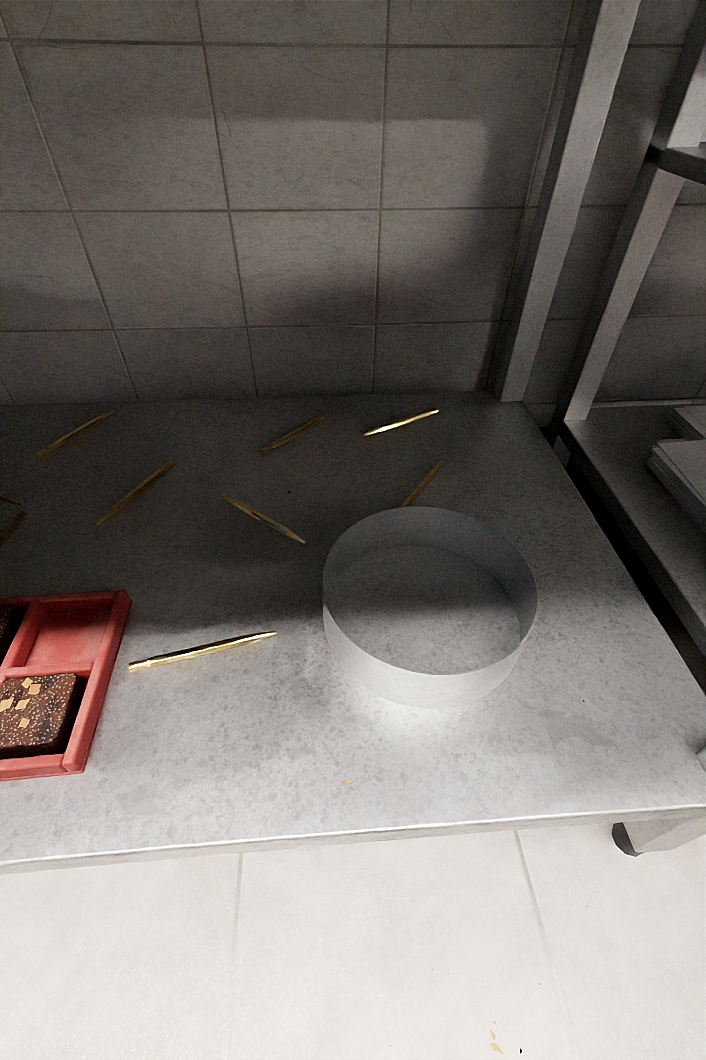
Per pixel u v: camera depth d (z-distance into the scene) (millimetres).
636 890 496
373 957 458
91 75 536
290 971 451
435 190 633
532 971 453
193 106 559
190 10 508
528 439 709
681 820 416
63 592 507
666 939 470
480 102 575
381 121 580
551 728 409
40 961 456
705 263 724
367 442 702
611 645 466
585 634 475
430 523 532
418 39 534
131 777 380
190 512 595
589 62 504
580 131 544
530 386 849
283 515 592
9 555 543
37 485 629
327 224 652
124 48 524
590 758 393
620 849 520
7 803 367
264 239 659
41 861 343
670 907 487
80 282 681
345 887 495
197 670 445
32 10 501
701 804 370
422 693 402
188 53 529
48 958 457
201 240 654
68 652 453
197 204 626
